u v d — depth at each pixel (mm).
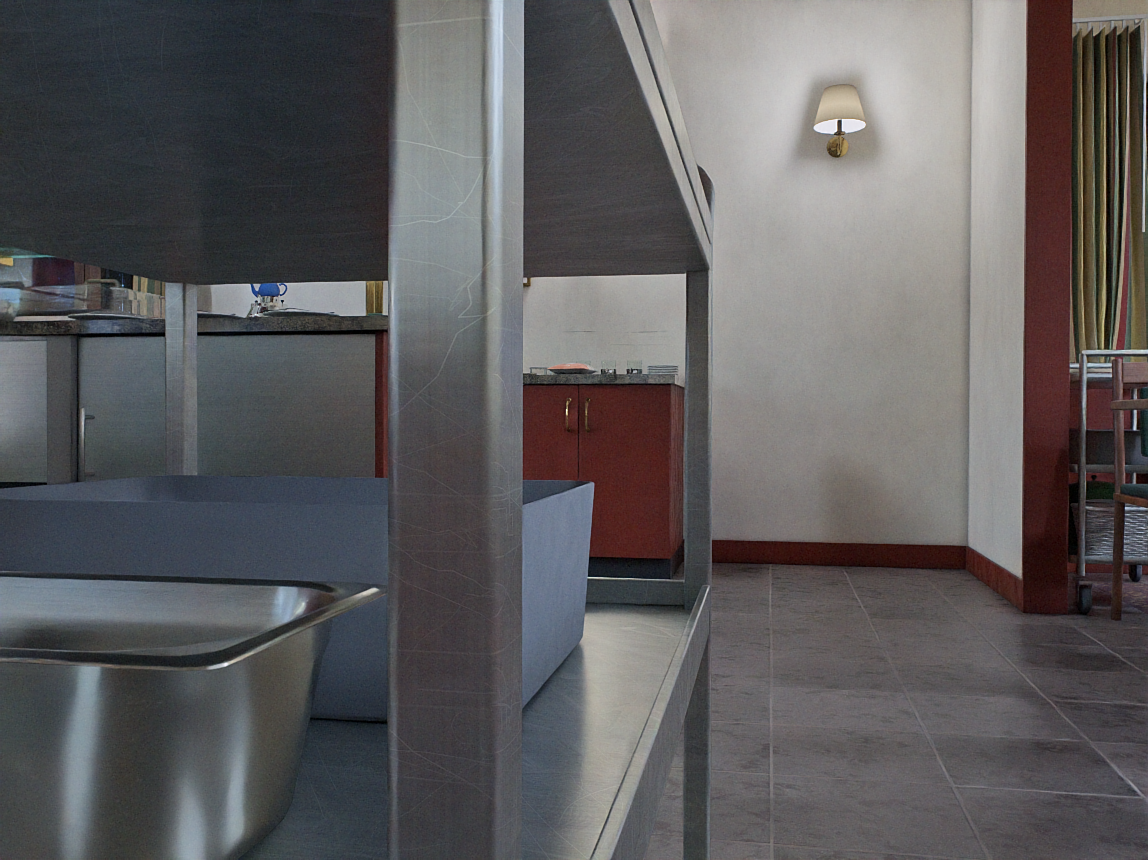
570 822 457
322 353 2212
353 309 5270
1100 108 4478
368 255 889
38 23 372
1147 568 4600
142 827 371
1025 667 2840
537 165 575
